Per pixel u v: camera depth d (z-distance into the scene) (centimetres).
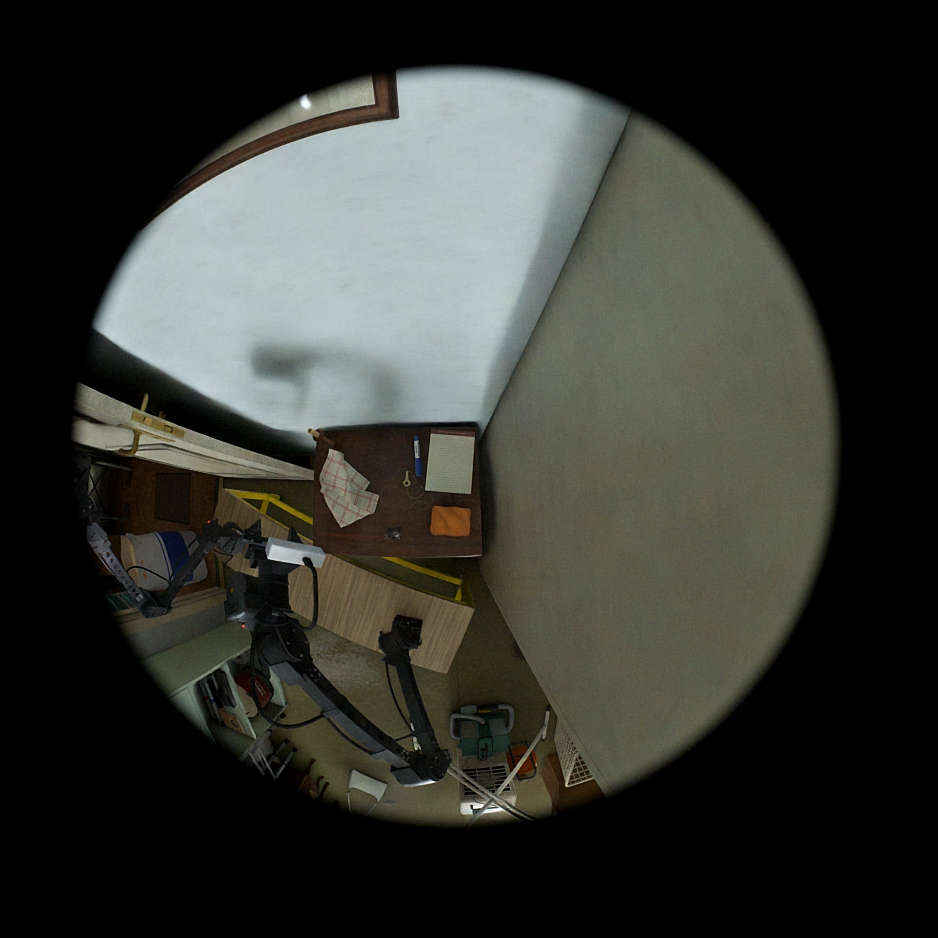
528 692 106.2
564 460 30.6
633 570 16.2
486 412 78.9
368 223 19.5
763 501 6.5
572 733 17.4
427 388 61.1
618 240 14.7
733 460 8.5
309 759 78.9
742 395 7.7
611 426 20.5
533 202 17.5
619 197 12.4
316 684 25.4
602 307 19.6
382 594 78.1
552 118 8.5
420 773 22.4
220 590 106.6
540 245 22.9
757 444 7.0
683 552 11.5
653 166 7.6
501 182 15.6
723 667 5.7
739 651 5.3
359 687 103.5
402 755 24.6
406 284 29.1
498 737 81.6
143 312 18.3
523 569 46.7
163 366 33.0
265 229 16.6
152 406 48.8
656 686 9.9
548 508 35.6
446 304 33.4
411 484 82.2
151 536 79.1
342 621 74.6
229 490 86.2
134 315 17.6
